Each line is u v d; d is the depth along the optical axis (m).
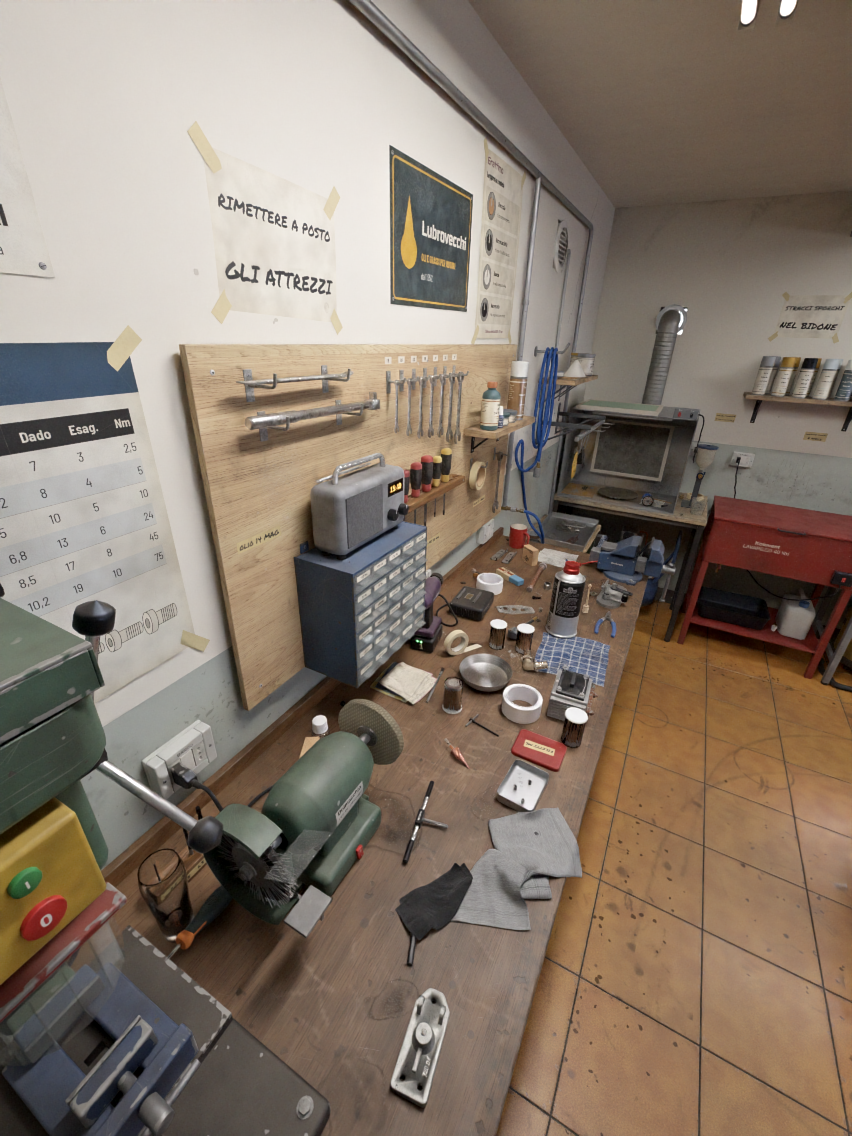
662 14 1.179
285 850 0.778
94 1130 0.412
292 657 1.097
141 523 0.734
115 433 0.671
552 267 2.191
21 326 0.555
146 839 0.864
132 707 0.797
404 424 1.292
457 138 1.251
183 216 0.687
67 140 0.553
